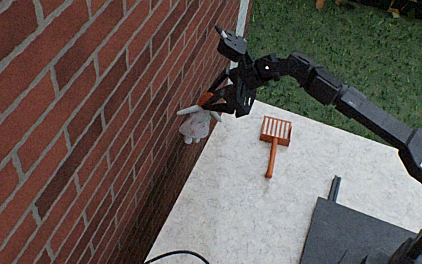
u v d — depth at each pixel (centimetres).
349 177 130.2
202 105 93.1
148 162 125.8
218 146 133.2
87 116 78.2
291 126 138.2
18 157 61.0
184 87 139.8
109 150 93.5
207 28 145.6
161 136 130.9
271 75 83.8
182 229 114.4
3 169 58.5
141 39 92.0
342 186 127.9
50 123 66.6
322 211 118.7
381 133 78.1
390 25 321.2
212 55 166.6
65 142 73.1
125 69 88.5
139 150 114.0
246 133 137.6
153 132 121.5
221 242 113.1
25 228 69.0
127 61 88.3
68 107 70.5
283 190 125.1
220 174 126.7
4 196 60.6
